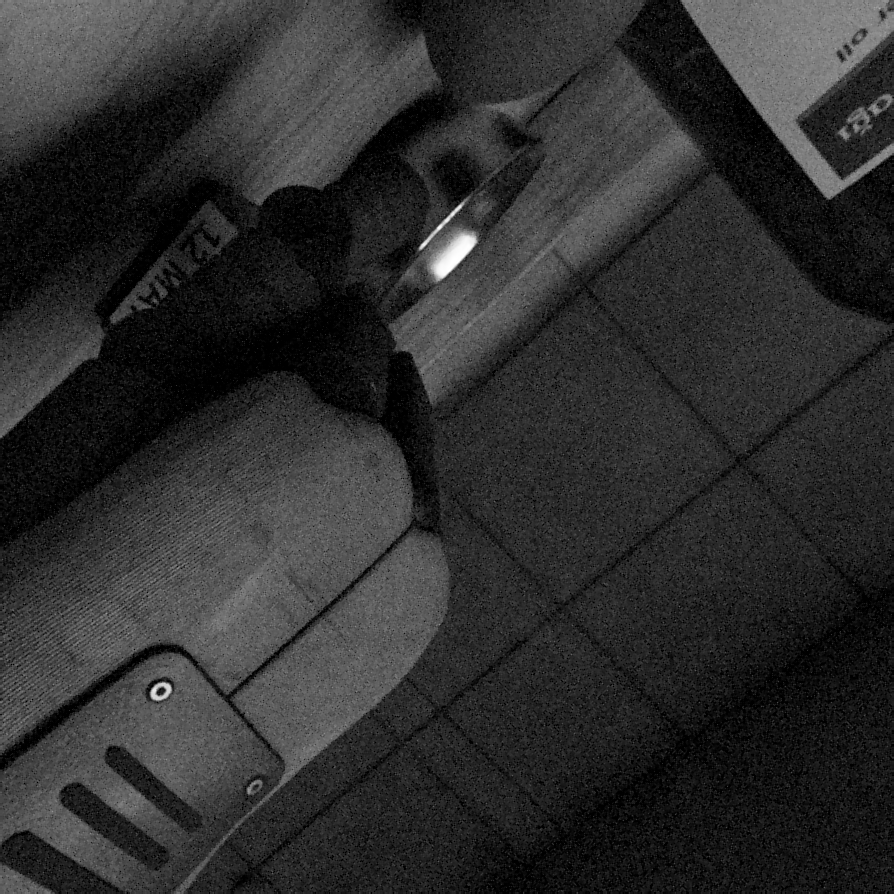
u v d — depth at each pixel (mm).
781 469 491
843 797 411
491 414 488
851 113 232
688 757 520
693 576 509
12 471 77
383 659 98
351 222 106
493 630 522
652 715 533
